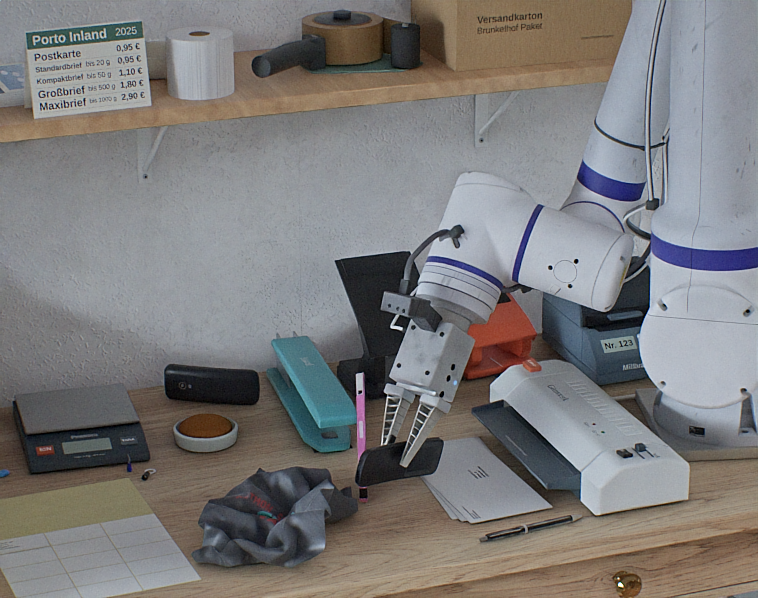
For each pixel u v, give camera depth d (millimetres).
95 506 2609
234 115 2631
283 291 3011
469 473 2688
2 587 2412
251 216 2957
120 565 2462
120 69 2594
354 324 3066
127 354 2961
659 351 2522
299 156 2951
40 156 2825
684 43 2427
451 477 2677
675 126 2475
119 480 2679
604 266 2559
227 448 2771
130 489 2655
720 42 2403
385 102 2694
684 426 2748
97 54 2582
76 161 2844
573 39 2796
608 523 2561
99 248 2896
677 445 2732
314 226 2994
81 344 2933
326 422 2711
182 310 2968
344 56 2768
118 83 2595
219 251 2957
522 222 2584
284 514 2565
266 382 2978
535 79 2755
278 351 2911
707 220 2475
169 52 2636
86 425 2756
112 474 2697
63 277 2892
